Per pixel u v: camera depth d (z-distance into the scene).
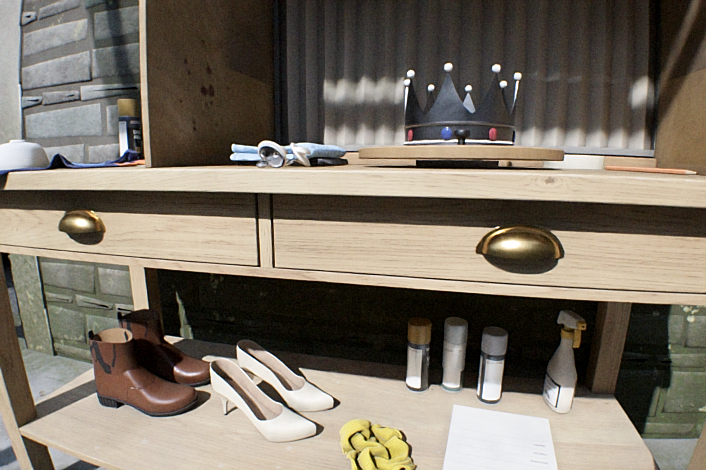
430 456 0.754
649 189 0.379
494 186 0.413
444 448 0.776
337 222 0.506
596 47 0.780
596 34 0.775
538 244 0.435
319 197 0.504
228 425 0.840
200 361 1.030
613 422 0.826
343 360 1.136
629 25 0.751
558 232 0.448
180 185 0.496
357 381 1.027
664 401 1.011
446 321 0.962
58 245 0.623
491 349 0.889
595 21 0.771
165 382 0.909
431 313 1.108
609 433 0.791
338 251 0.513
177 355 1.015
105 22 1.164
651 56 0.754
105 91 1.206
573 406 0.898
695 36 0.604
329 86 0.918
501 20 0.815
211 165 0.703
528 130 0.842
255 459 0.740
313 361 1.129
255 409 0.837
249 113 0.830
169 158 0.588
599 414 0.860
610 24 0.764
